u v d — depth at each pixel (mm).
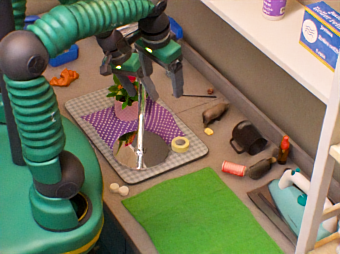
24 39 1244
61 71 2512
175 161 2152
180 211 1999
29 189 1602
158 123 2286
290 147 2170
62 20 1282
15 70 1246
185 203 2027
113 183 2065
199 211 2005
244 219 1986
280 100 2187
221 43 2388
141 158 2141
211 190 2070
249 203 2042
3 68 1254
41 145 1362
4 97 1533
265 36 1809
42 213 1476
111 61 1864
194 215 1992
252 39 1811
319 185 1376
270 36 1810
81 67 2535
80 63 2554
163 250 1892
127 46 1485
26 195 1587
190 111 2361
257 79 2263
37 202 1479
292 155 2175
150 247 1904
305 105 2080
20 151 1630
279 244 1926
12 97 1307
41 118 1324
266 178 2124
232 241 1918
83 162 1677
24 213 1544
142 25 1479
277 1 1827
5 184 1610
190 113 2352
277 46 1775
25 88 1276
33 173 1424
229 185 2096
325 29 1674
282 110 2195
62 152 1467
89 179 1636
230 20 1874
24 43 1239
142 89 1996
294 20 1875
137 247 1904
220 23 2352
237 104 2369
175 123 2289
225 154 2201
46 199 1458
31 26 1274
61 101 2380
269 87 2217
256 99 2307
